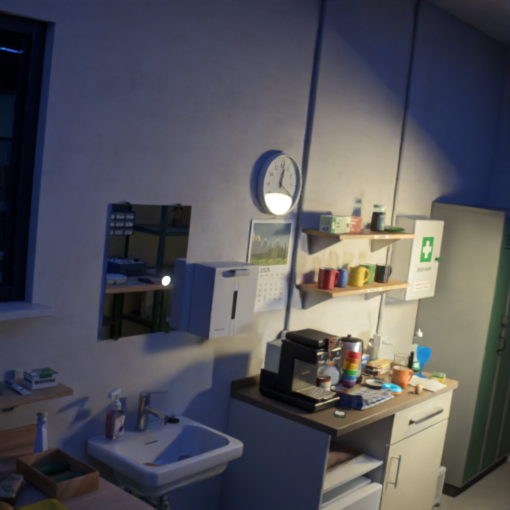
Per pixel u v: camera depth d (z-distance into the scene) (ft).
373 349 13.102
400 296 13.505
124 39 8.184
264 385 10.562
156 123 8.773
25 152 7.623
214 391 10.429
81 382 8.531
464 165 15.632
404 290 13.448
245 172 10.168
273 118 10.439
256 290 10.137
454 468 14.461
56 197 7.850
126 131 8.441
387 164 13.095
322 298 11.516
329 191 11.819
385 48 12.436
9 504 6.611
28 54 7.505
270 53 10.155
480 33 15.284
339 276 11.592
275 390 10.453
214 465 8.707
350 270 11.950
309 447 9.826
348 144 12.023
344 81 11.646
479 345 14.084
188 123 9.179
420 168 14.089
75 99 7.821
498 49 16.141
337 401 10.441
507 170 16.617
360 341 11.703
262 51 10.020
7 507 5.966
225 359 10.501
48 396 7.419
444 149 14.765
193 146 9.315
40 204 7.707
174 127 9.008
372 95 12.350
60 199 7.895
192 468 8.403
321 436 9.694
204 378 10.216
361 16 11.725
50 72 7.524
